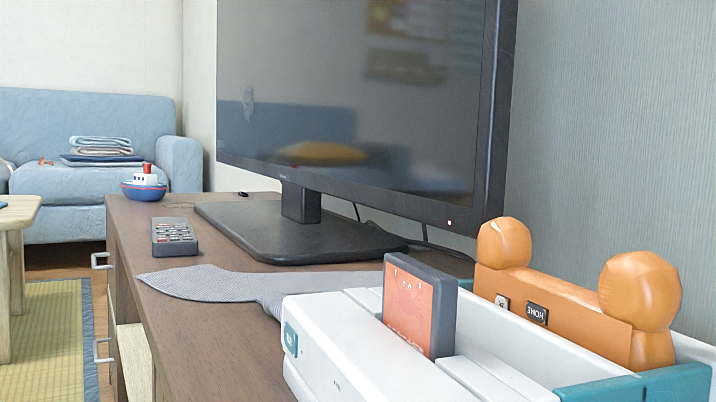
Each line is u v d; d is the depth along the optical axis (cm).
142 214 96.0
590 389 23.3
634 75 56.6
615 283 27.4
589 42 61.5
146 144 274.7
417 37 51.6
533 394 22.7
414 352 26.5
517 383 23.6
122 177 218.0
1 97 244.6
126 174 219.0
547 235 67.7
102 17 278.9
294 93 81.2
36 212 142.8
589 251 62.2
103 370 132.1
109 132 266.3
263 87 94.6
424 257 71.1
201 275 57.5
